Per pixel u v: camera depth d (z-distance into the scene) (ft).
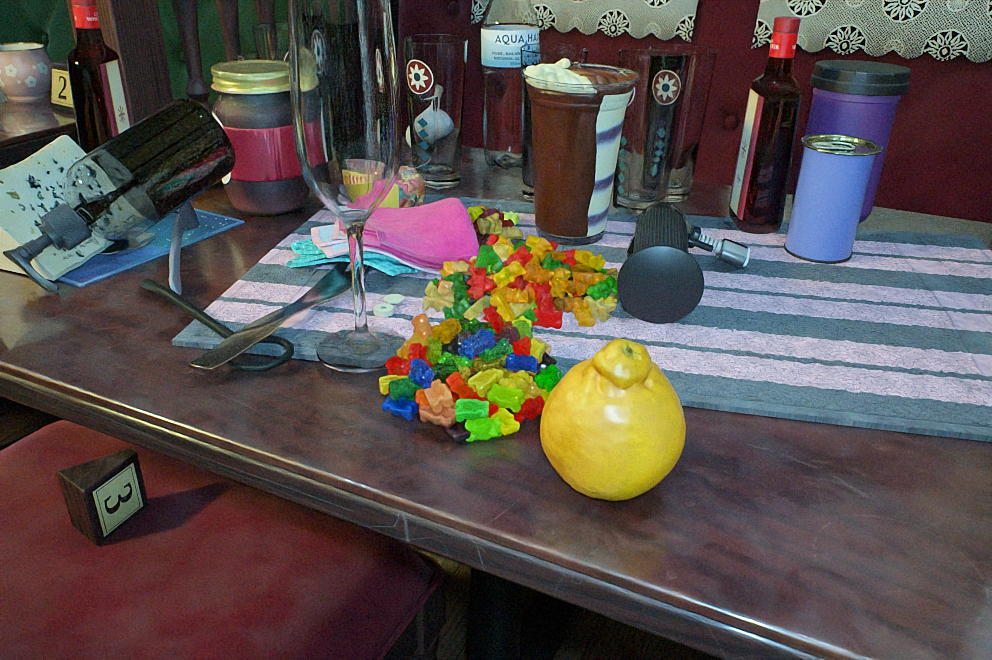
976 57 3.435
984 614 1.117
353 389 1.593
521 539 1.228
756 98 2.225
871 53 3.608
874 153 2.029
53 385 1.604
